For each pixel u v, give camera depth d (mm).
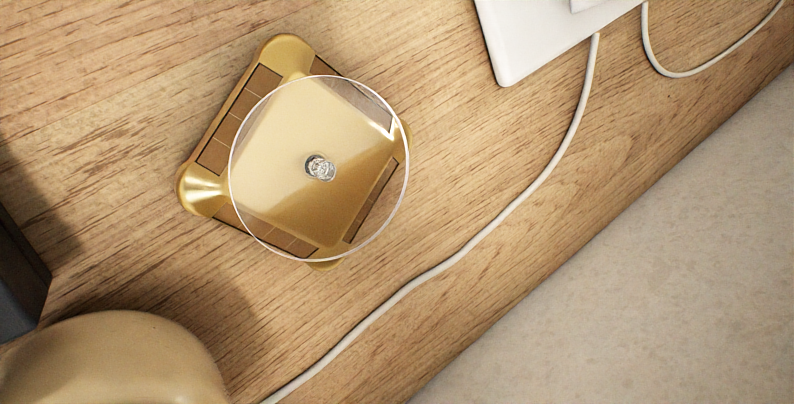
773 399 290
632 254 435
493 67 336
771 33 560
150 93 233
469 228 374
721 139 534
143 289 254
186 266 263
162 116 238
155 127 238
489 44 325
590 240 472
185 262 262
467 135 349
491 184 375
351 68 286
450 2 312
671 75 462
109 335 205
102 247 238
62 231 227
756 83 572
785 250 378
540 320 410
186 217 257
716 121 543
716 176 484
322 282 313
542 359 376
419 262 355
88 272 238
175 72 236
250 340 296
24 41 203
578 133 416
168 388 185
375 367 358
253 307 291
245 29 249
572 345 376
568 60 386
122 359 189
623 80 432
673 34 455
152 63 230
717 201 453
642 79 447
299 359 319
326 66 253
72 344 196
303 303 310
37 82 208
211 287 274
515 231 404
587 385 343
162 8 226
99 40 216
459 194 359
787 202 420
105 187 232
